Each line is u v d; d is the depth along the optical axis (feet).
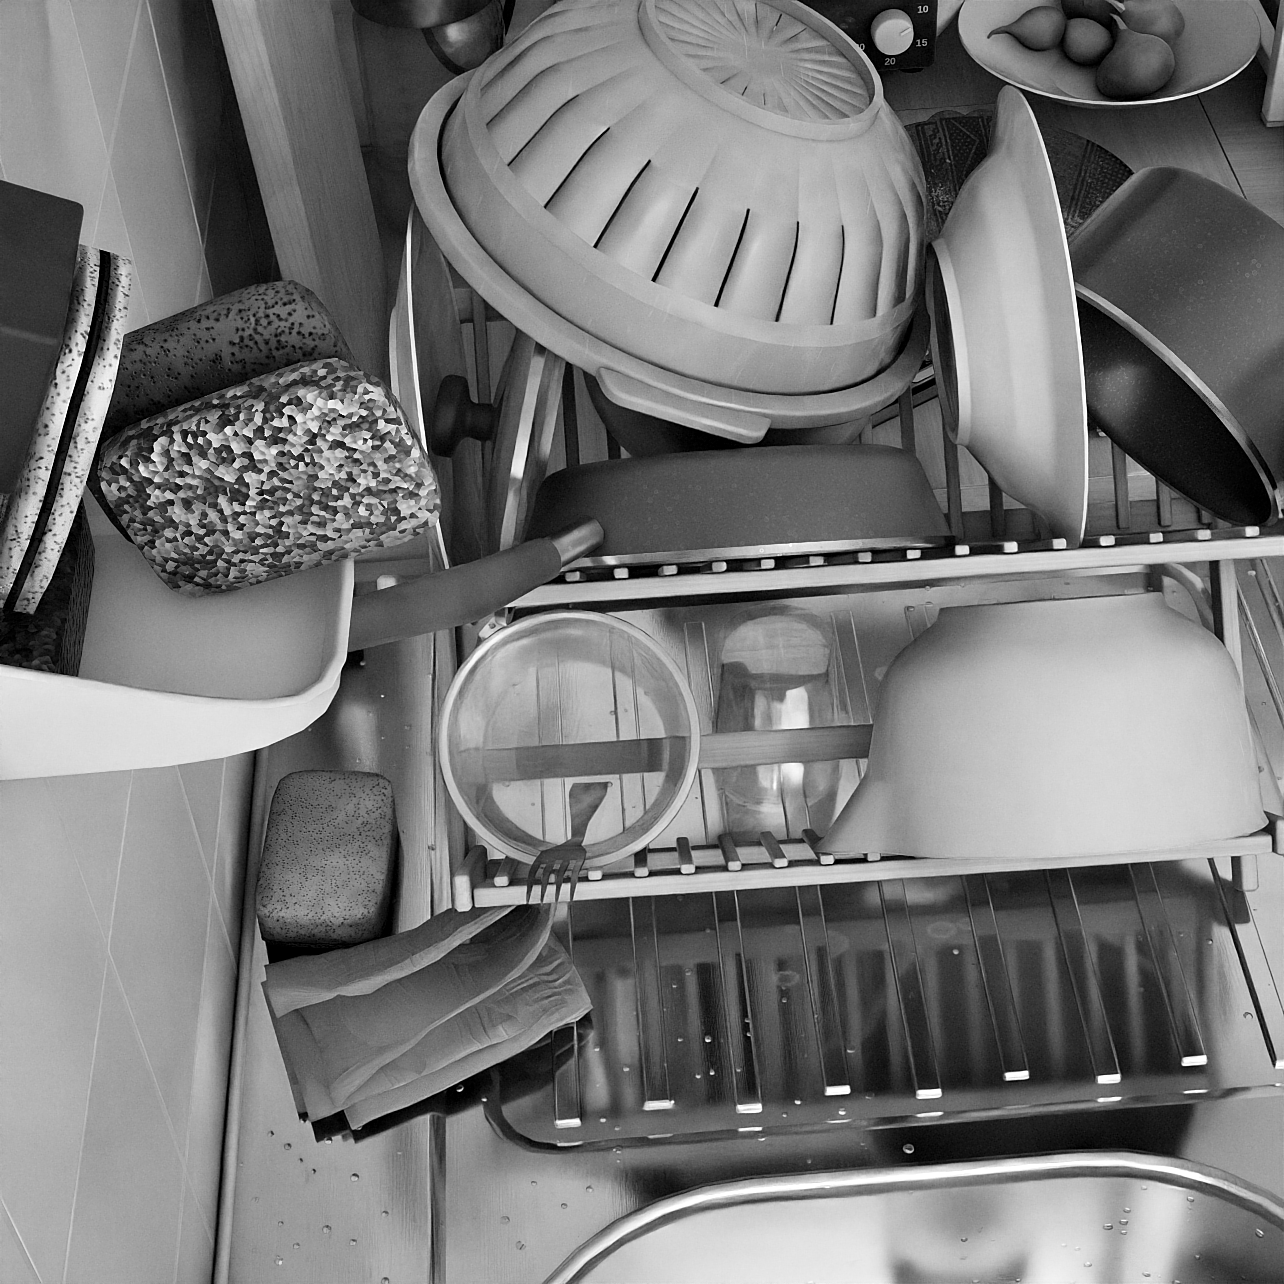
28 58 2.647
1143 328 3.074
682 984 3.541
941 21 5.181
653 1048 3.443
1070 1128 3.304
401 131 5.163
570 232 2.978
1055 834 3.011
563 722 3.964
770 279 2.986
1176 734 3.038
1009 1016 3.457
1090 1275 3.456
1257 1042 3.414
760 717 3.952
